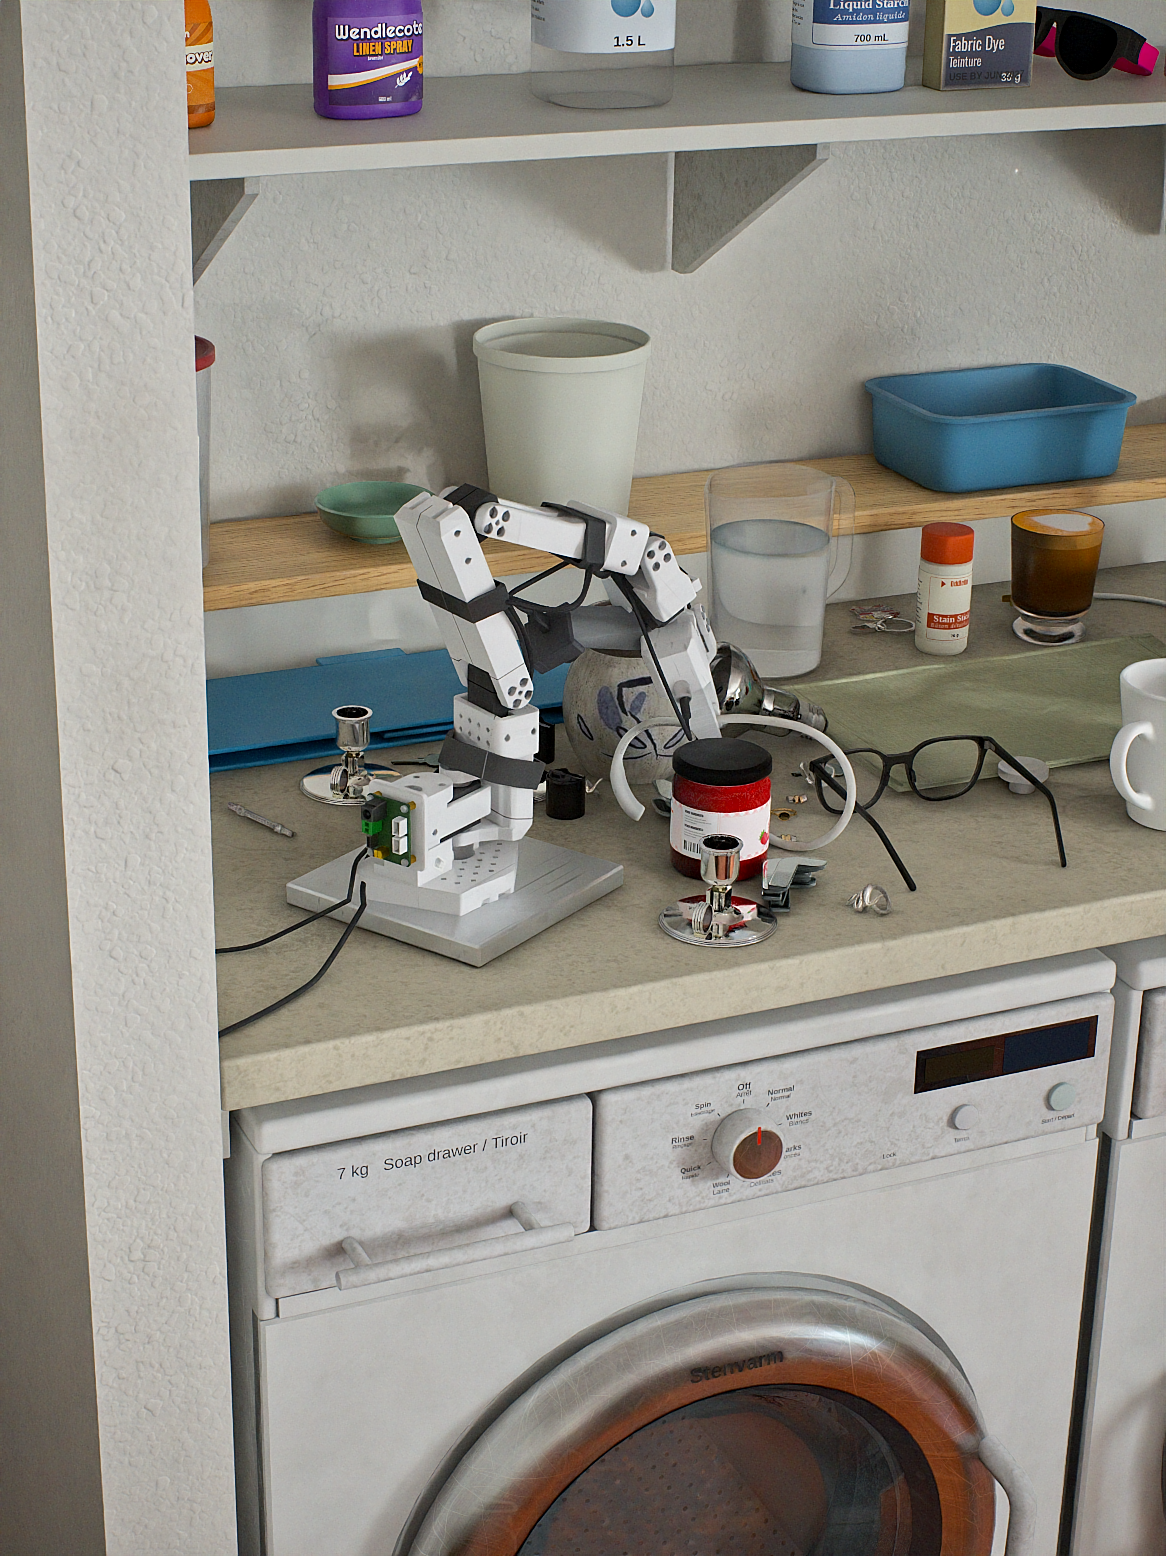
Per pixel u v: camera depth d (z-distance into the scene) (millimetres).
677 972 1741
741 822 1848
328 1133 1684
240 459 2318
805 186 2439
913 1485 1949
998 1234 1934
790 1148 1828
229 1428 1671
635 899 1839
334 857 1893
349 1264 1721
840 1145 1844
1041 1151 1926
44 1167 1676
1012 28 2244
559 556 1797
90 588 1452
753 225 2432
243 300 2271
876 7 2188
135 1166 1583
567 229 2363
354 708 2000
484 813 1816
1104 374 2634
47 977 1588
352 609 2229
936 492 2434
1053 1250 1961
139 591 1464
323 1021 1672
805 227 2453
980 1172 1908
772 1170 1800
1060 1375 2007
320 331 2307
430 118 2070
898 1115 1855
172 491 1452
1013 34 2246
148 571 1462
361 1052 1658
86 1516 1710
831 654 2284
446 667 2188
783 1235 1857
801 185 2437
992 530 2449
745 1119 1789
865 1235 1886
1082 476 2473
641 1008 1728
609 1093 1760
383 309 2322
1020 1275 1956
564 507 1808
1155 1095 1944
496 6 2270
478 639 1758
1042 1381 2002
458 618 1763
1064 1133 1929
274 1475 1759
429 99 2153
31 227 1375
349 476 2362
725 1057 1784
